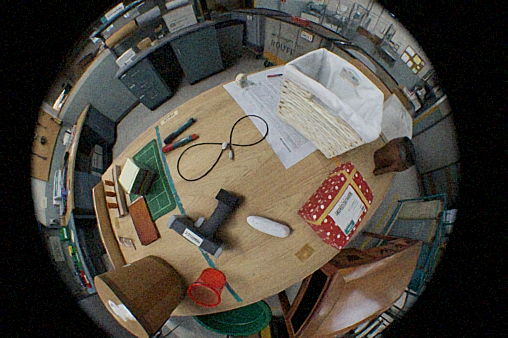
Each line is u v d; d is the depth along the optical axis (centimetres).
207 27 81.2
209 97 44.6
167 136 41.6
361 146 36.8
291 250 30.9
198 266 30.8
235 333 41.0
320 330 19.7
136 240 32.9
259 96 43.2
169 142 40.9
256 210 34.3
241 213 34.3
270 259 30.7
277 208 34.1
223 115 41.9
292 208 33.8
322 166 36.0
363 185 25.2
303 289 45.1
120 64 66.1
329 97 19.0
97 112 101.5
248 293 28.0
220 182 36.6
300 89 23.8
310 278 45.0
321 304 26.3
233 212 34.5
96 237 70.2
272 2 156.1
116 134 154.8
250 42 142.0
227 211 31.1
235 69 164.5
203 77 159.3
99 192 34.9
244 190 35.7
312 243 30.9
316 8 154.6
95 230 72.4
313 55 22.8
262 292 27.8
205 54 118.6
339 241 22.6
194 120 40.9
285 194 34.9
